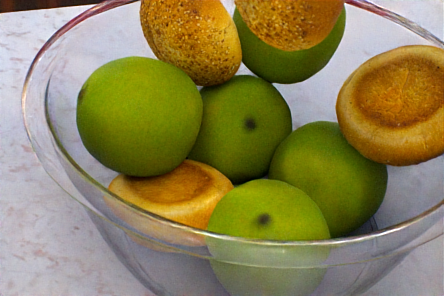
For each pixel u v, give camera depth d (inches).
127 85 24.21
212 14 24.89
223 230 22.95
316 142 25.13
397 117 24.24
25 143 28.52
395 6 35.53
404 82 24.70
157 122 24.22
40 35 32.57
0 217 26.24
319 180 24.85
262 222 22.56
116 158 24.65
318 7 20.34
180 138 24.58
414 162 24.20
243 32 26.24
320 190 24.88
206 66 25.30
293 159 25.16
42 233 25.92
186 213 24.26
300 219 22.80
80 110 24.66
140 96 24.15
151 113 24.16
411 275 25.78
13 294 24.32
